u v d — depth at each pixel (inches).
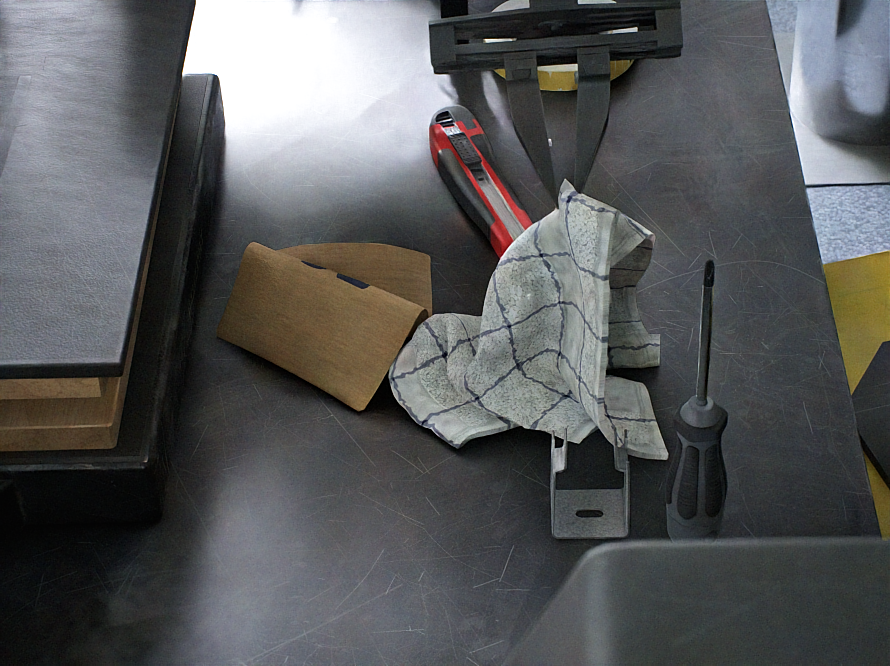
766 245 56.09
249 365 52.95
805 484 48.91
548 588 46.61
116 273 48.15
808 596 19.78
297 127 61.28
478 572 47.06
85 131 52.12
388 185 58.85
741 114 61.00
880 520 55.83
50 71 53.79
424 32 65.15
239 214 58.01
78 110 52.74
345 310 51.81
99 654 45.55
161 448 48.57
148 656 45.46
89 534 48.44
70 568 47.61
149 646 45.68
